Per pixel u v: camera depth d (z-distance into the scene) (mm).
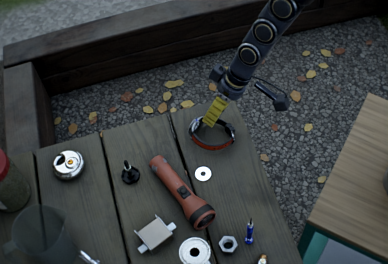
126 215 898
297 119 2029
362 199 944
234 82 827
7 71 1927
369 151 1006
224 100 854
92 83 2197
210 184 925
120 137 999
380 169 979
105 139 999
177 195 881
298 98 2085
